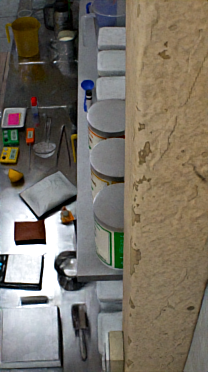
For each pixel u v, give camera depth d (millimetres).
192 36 507
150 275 826
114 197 1286
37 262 2076
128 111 724
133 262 800
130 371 1121
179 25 497
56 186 2278
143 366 1100
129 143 727
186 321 949
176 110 578
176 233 746
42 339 1849
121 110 1467
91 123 1437
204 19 492
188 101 569
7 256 2101
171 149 623
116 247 1292
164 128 598
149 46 515
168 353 1053
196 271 822
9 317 1902
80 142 1636
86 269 1368
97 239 1325
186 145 619
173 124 594
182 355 1065
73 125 2447
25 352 1819
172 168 647
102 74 1620
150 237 751
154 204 697
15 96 2704
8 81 2779
